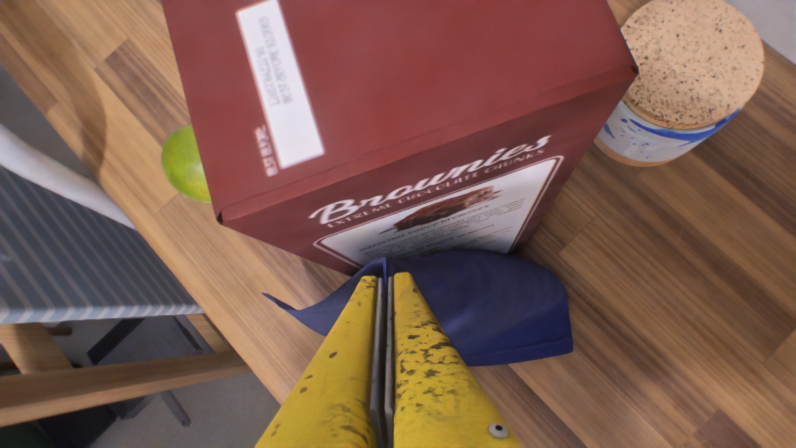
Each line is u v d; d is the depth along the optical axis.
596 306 0.374
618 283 0.375
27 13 0.484
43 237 0.719
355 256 0.206
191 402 1.307
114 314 0.732
